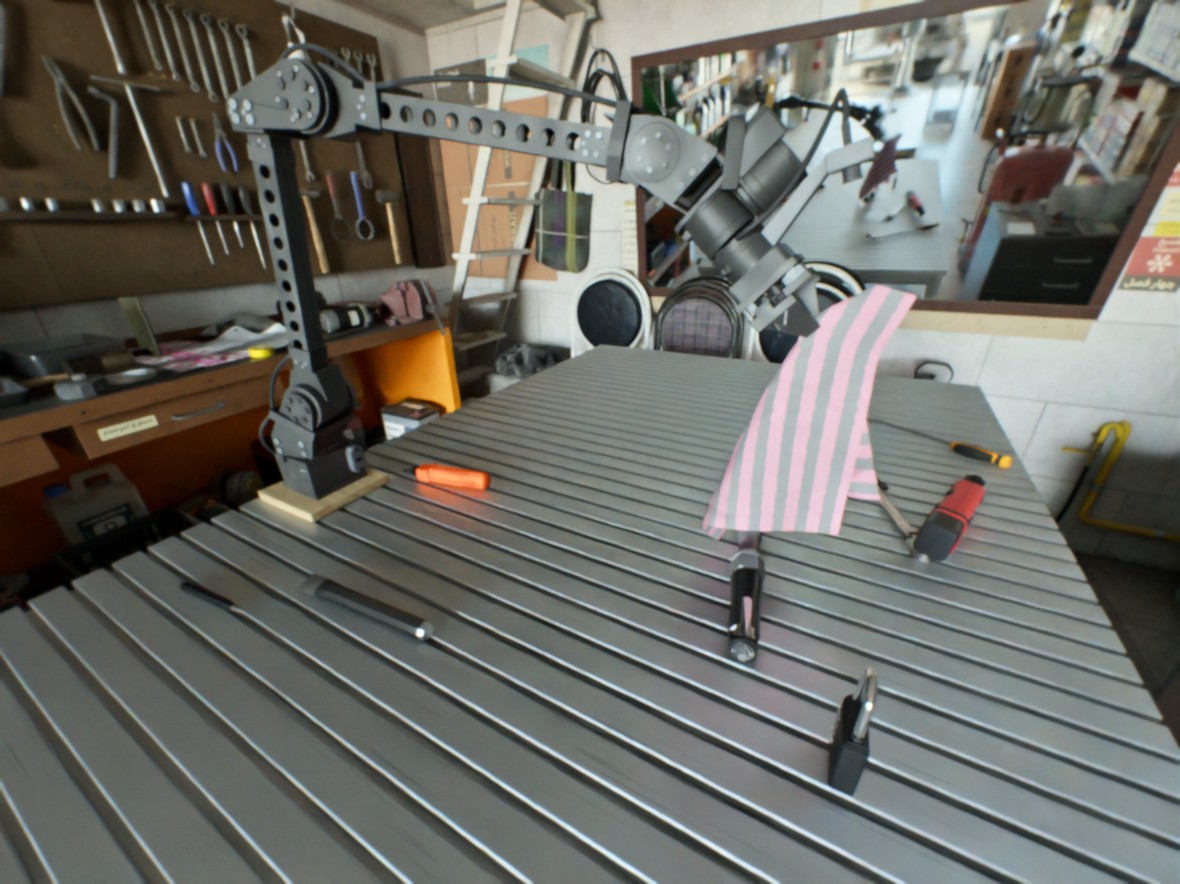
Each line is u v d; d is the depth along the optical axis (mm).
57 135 1310
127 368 1220
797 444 509
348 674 477
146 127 1465
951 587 569
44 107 1279
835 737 381
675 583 587
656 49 1849
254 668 485
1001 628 511
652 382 1326
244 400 1347
